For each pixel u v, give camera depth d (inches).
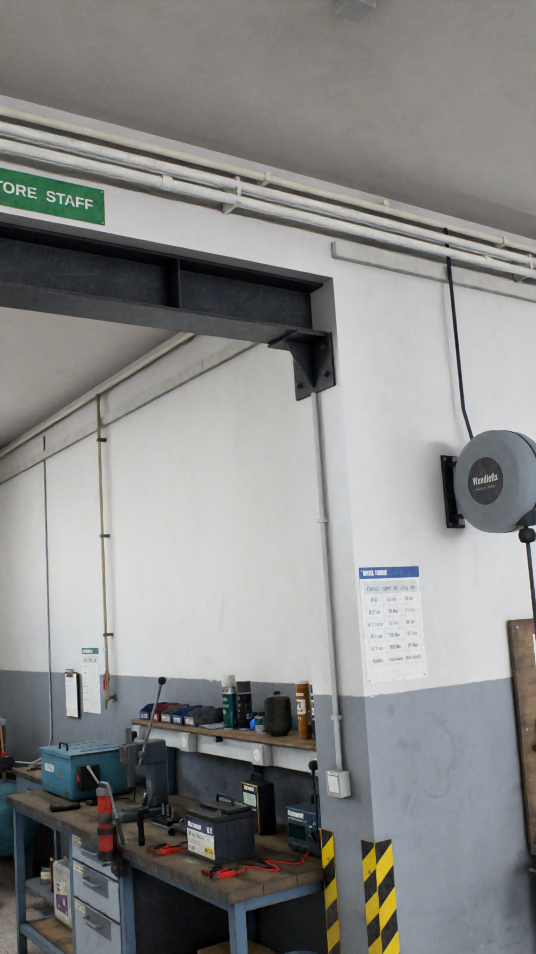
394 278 134.45
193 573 184.33
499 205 140.94
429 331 136.78
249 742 149.56
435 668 126.47
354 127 115.72
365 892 116.82
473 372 140.80
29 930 186.94
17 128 99.63
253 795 148.29
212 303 122.28
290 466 155.95
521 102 111.89
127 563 211.98
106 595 221.95
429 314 137.39
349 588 122.17
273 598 159.08
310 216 121.82
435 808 122.41
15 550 284.80
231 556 171.75
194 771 181.38
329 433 127.14
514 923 127.15
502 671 133.78
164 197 113.89
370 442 126.49
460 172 129.45
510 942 126.16
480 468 125.08
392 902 115.70
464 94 109.48
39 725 260.91
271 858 131.71
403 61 102.10
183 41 96.16
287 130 115.49
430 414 134.00
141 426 207.87
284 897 121.56
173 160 115.58
